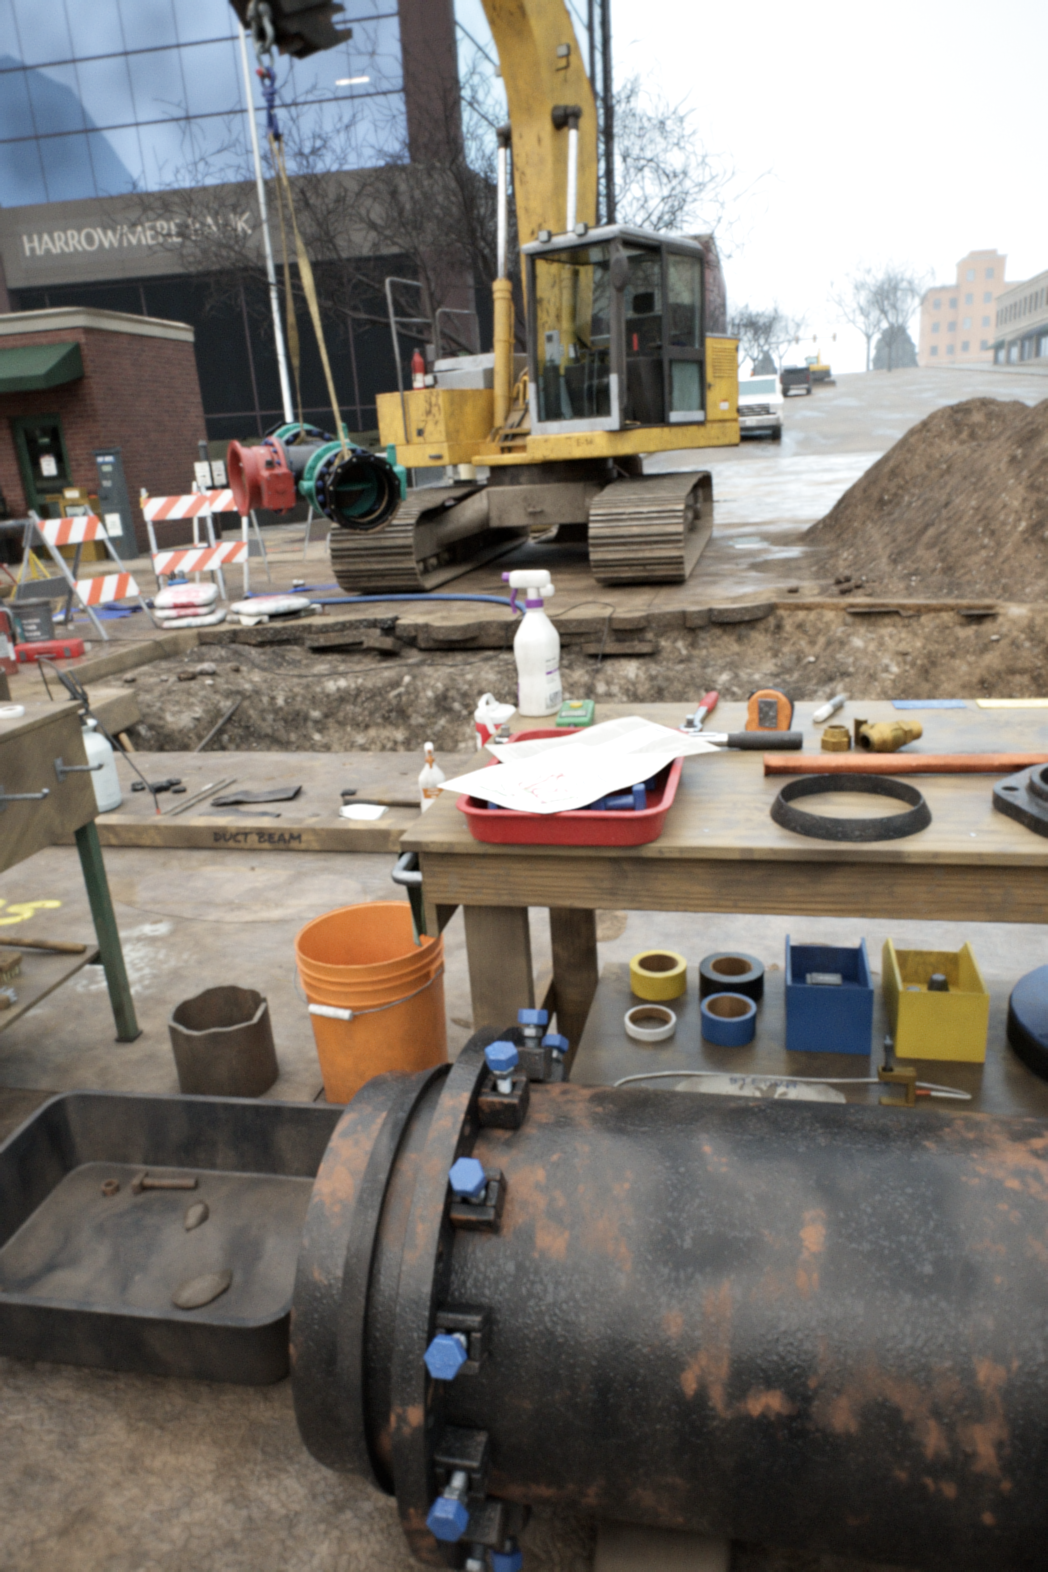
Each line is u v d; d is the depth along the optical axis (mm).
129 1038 2478
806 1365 952
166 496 17144
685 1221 1028
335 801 4091
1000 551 7772
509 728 1734
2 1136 2156
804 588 8477
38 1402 1532
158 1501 1373
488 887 1412
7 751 2041
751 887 1330
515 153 10384
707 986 1972
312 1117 1932
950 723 1726
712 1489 981
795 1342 958
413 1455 967
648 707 1959
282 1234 1823
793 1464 952
